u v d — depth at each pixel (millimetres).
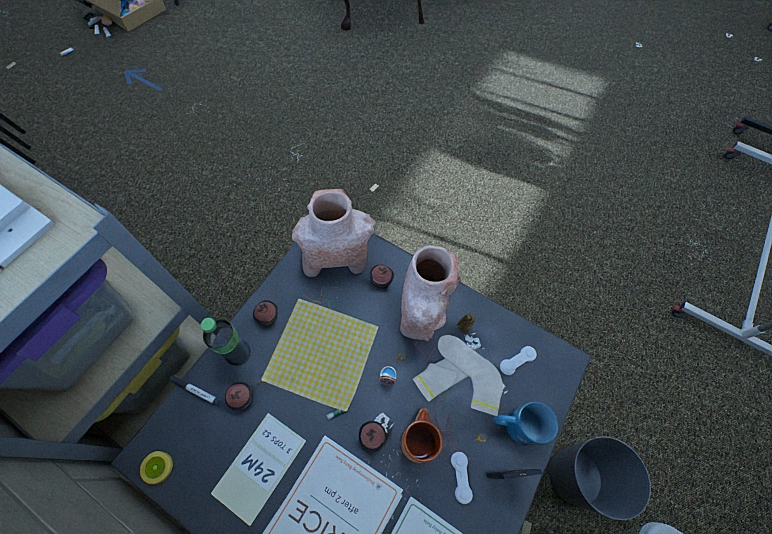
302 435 1015
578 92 2587
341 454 995
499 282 2010
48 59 2663
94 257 726
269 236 2108
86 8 2895
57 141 2366
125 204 2183
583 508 1596
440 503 955
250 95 2543
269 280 1196
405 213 2179
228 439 1009
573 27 2865
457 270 901
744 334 1783
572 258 2073
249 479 971
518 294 1984
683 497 1616
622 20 2905
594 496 1610
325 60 2689
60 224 715
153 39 2760
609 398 1777
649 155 2371
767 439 1712
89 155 2324
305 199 2210
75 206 732
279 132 2415
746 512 1596
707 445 1699
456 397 1059
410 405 1049
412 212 2182
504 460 996
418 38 2796
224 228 2126
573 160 2348
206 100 2520
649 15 2933
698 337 1900
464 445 1009
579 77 2647
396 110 2502
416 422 936
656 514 1590
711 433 1720
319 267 1141
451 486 970
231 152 2345
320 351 1106
